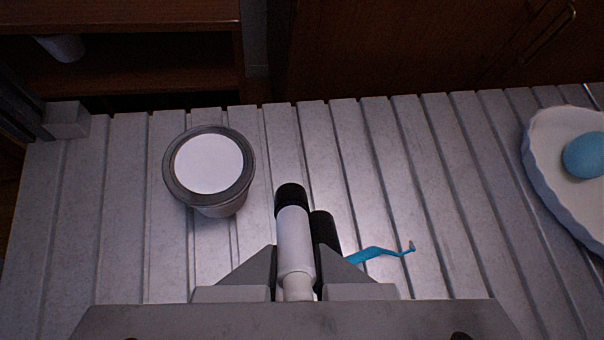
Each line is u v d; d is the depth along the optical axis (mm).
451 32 667
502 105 537
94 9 587
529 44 739
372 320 95
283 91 814
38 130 404
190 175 338
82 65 767
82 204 402
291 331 92
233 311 97
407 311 97
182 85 774
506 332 92
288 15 623
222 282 126
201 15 608
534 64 805
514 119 528
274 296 133
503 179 480
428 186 462
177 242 396
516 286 417
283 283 134
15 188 1114
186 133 359
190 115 482
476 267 422
